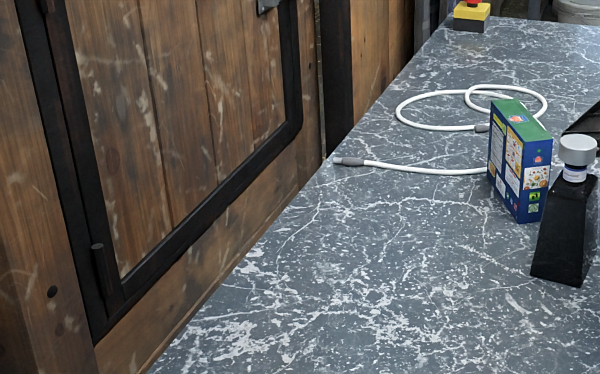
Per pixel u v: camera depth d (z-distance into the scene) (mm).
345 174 1059
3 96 775
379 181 1046
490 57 1524
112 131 966
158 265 1102
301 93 1554
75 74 878
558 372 729
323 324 774
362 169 1074
